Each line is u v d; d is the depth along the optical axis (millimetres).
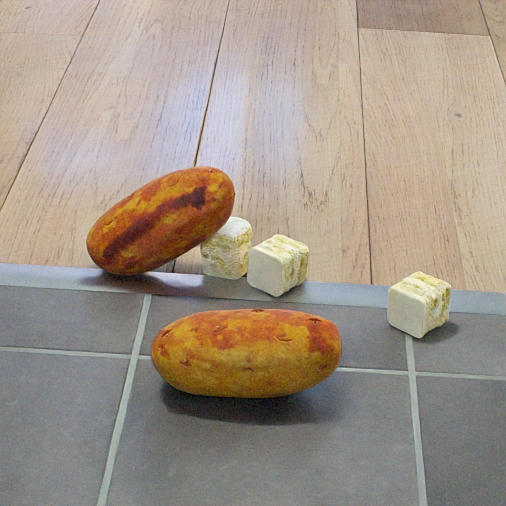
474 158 1379
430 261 1186
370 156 1373
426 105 1497
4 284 1123
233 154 1364
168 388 1002
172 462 925
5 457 922
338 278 1155
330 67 1587
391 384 1018
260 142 1392
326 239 1215
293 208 1265
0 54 1585
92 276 1136
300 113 1463
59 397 986
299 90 1520
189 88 1512
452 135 1428
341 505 892
